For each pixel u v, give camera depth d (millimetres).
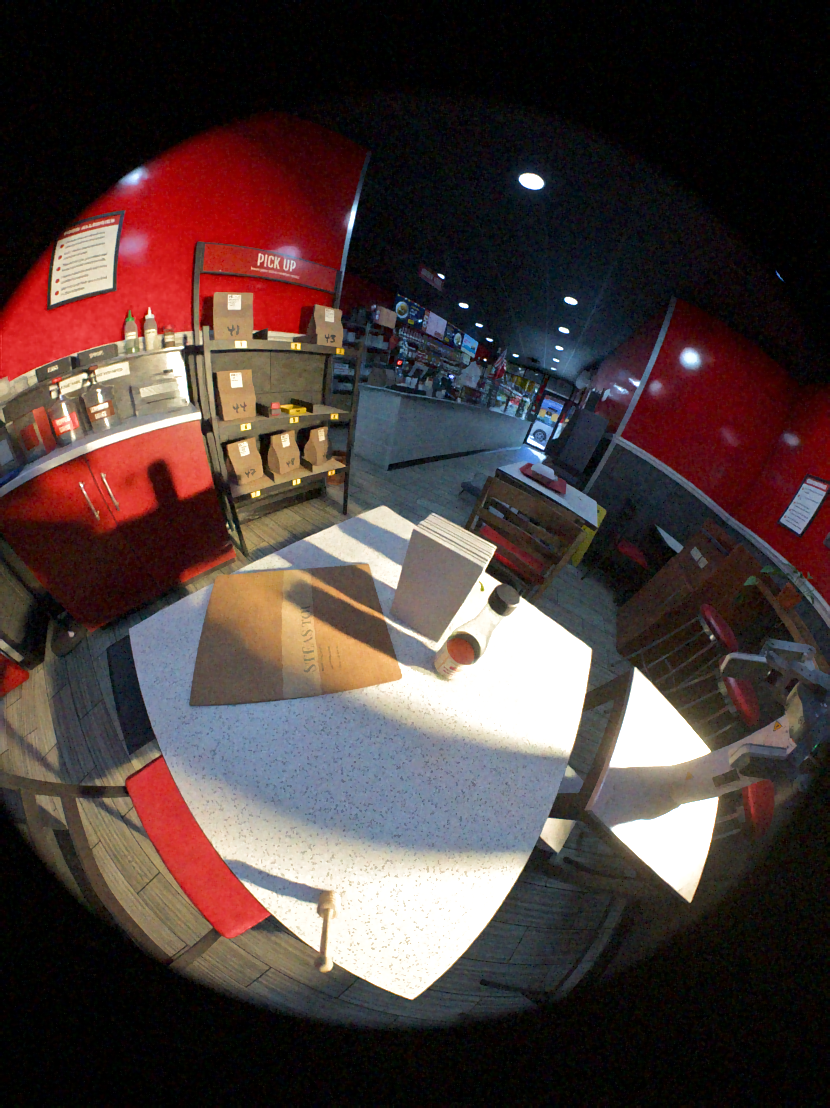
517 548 1088
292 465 1362
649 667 1111
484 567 226
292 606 327
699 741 240
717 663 437
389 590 395
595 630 1408
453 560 243
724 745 353
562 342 2844
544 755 224
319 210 479
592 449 1756
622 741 273
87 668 524
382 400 2259
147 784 204
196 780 137
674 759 225
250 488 1141
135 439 504
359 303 2638
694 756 216
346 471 1573
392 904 91
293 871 102
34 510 257
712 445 910
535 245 881
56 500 328
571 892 281
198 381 769
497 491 732
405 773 200
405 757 214
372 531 506
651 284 598
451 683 292
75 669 483
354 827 149
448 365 4632
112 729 434
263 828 127
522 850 135
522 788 193
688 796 136
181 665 219
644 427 1303
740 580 564
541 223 607
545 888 324
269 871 96
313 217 501
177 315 508
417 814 168
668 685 993
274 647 275
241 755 174
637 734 281
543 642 367
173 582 914
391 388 2106
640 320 1115
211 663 233
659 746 254
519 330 3160
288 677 251
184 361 658
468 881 112
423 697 272
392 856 132
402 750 219
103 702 480
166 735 156
